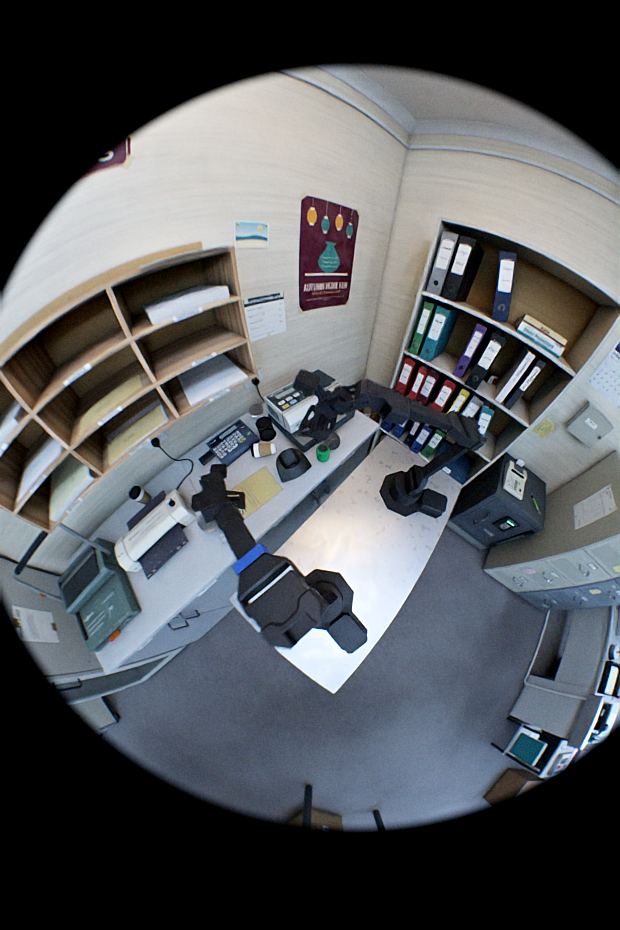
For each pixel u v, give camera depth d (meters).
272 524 0.663
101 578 0.292
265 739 0.416
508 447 0.971
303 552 0.621
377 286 1.142
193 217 0.258
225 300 0.366
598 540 0.520
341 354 1.359
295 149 0.228
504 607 1.155
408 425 1.628
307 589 0.221
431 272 0.738
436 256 0.637
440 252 0.613
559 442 0.951
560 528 0.848
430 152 0.338
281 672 0.802
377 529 0.704
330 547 0.644
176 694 0.454
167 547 0.482
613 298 0.249
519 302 0.696
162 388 0.383
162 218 0.194
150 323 0.279
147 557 0.437
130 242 0.175
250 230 0.419
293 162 0.275
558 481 1.069
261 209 0.378
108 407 0.272
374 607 0.533
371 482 0.825
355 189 0.500
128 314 0.277
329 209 0.529
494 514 1.143
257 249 0.494
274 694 0.684
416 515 0.754
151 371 0.322
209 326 0.559
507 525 1.086
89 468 0.273
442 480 0.872
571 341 0.608
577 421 0.763
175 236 0.265
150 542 0.451
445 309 0.785
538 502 1.020
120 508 0.536
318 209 0.502
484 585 1.290
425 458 1.520
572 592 0.741
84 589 0.223
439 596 1.240
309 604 0.207
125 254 0.188
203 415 0.777
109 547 0.389
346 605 0.523
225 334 0.510
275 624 0.185
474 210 0.510
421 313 0.875
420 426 1.410
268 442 0.875
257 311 0.687
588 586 0.621
